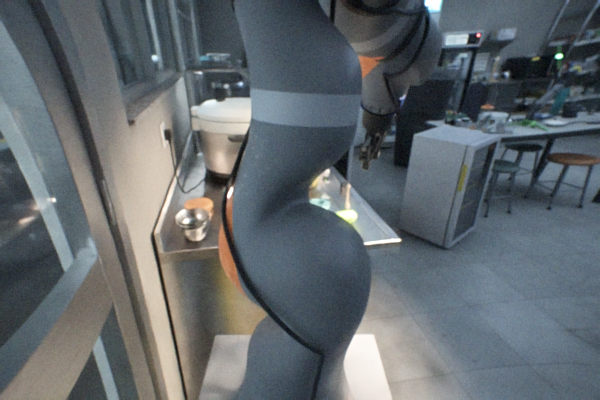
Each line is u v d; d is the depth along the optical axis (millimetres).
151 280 997
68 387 550
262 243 426
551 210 3312
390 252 2641
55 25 587
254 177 407
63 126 584
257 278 428
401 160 4469
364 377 719
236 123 1458
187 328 1204
